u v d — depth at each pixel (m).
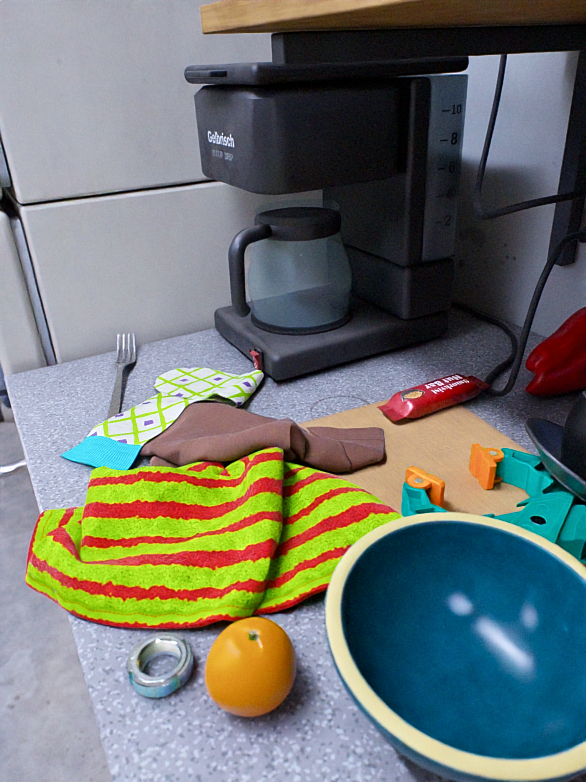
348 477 0.526
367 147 0.616
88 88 0.674
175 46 0.698
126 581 0.404
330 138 0.593
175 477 0.465
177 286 0.815
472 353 0.742
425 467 0.534
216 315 0.801
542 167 0.719
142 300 0.800
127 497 0.460
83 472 0.556
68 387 0.706
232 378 0.697
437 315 0.760
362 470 0.534
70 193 0.708
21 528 1.887
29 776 1.221
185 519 0.454
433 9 0.328
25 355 0.757
